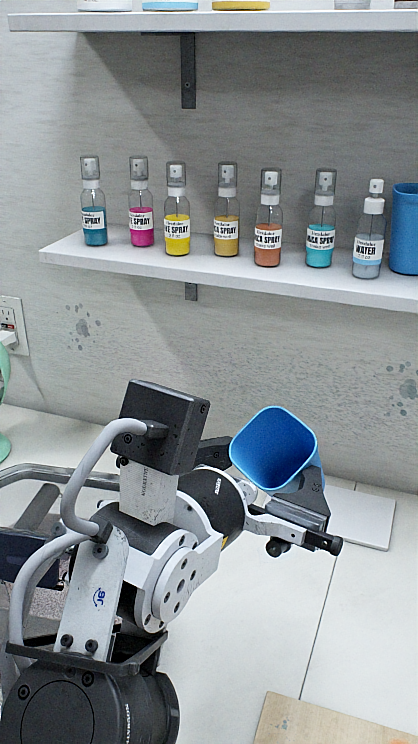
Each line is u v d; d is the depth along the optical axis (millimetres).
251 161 851
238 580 828
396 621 770
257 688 691
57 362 1141
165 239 820
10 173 996
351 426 981
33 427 1149
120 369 1095
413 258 744
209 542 363
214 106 836
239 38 787
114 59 856
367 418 965
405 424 946
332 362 943
